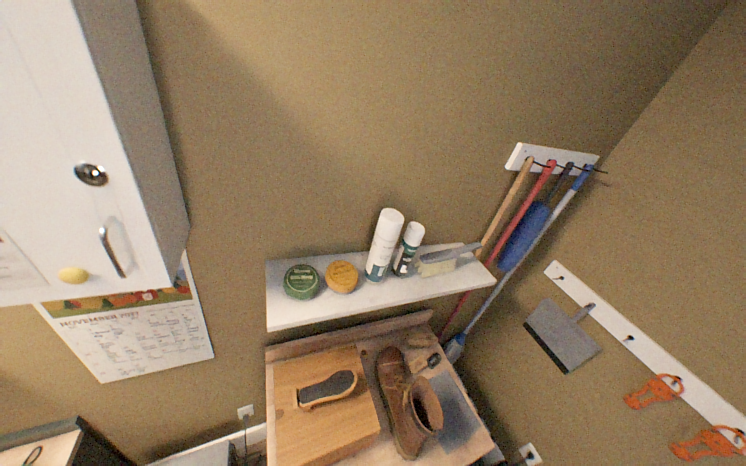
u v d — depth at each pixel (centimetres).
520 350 131.6
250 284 67.8
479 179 76.5
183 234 47.4
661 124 83.0
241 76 40.1
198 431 108.2
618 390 95.1
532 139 74.5
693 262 77.6
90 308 54.0
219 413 105.4
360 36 42.8
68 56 22.4
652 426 86.9
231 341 79.5
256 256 62.9
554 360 113.6
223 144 45.0
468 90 56.7
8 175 25.6
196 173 46.3
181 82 37.9
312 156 52.5
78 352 59.6
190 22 34.5
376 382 90.0
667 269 82.6
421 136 59.5
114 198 30.4
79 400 70.4
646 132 86.3
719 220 72.9
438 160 65.9
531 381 126.6
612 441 97.2
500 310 142.2
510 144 72.3
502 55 54.6
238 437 124.3
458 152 66.8
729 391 72.2
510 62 56.3
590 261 102.2
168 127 40.6
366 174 60.2
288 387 70.3
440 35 47.4
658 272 84.5
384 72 47.7
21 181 26.3
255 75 40.7
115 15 27.0
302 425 64.3
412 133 58.1
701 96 75.3
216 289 64.5
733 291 71.1
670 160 81.4
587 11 55.8
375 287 66.0
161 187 37.8
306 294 56.0
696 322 77.4
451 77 53.3
